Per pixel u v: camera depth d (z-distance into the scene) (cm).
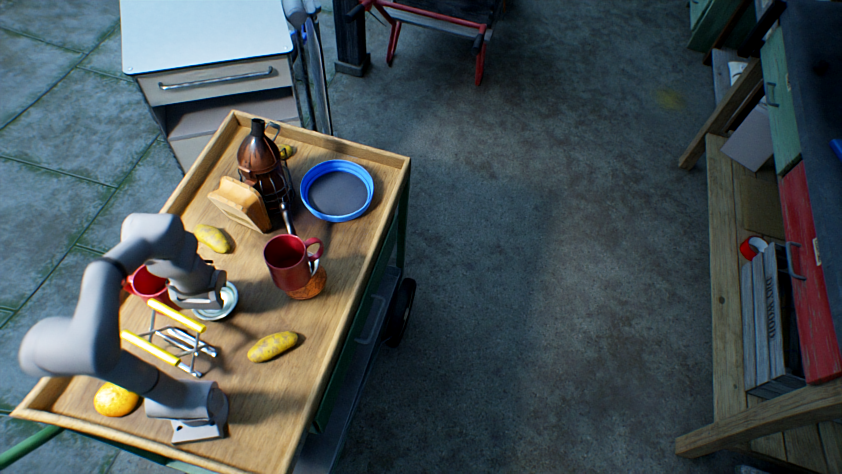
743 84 208.4
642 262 222.5
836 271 122.9
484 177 239.9
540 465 174.6
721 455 181.7
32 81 245.4
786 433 161.8
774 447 159.0
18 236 202.3
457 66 279.6
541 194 237.5
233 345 106.7
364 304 119.3
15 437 165.8
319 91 187.1
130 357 67.6
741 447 160.1
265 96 171.3
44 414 92.5
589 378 192.5
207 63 139.0
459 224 224.3
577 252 222.1
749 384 165.4
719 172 219.5
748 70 204.7
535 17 309.7
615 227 231.2
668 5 330.8
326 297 114.3
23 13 268.5
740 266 194.4
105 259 63.3
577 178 244.7
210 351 105.2
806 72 163.7
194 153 167.0
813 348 124.6
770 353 159.4
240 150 110.5
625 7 324.6
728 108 219.4
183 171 171.5
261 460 95.7
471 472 171.5
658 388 192.9
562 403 186.6
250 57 141.7
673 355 200.6
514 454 175.7
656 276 219.3
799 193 146.6
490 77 277.3
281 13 152.8
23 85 243.5
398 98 262.4
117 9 279.3
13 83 243.4
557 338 199.9
